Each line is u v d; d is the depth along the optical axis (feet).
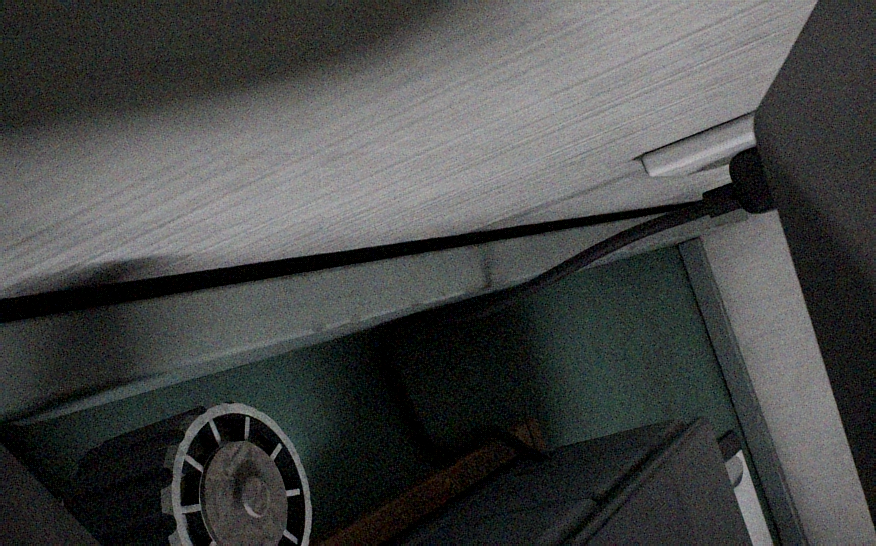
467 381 1.713
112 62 0.348
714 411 2.877
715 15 0.578
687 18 0.563
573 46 0.541
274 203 0.710
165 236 0.700
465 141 0.714
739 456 2.892
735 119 1.099
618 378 2.318
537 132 0.775
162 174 0.525
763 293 3.042
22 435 0.952
